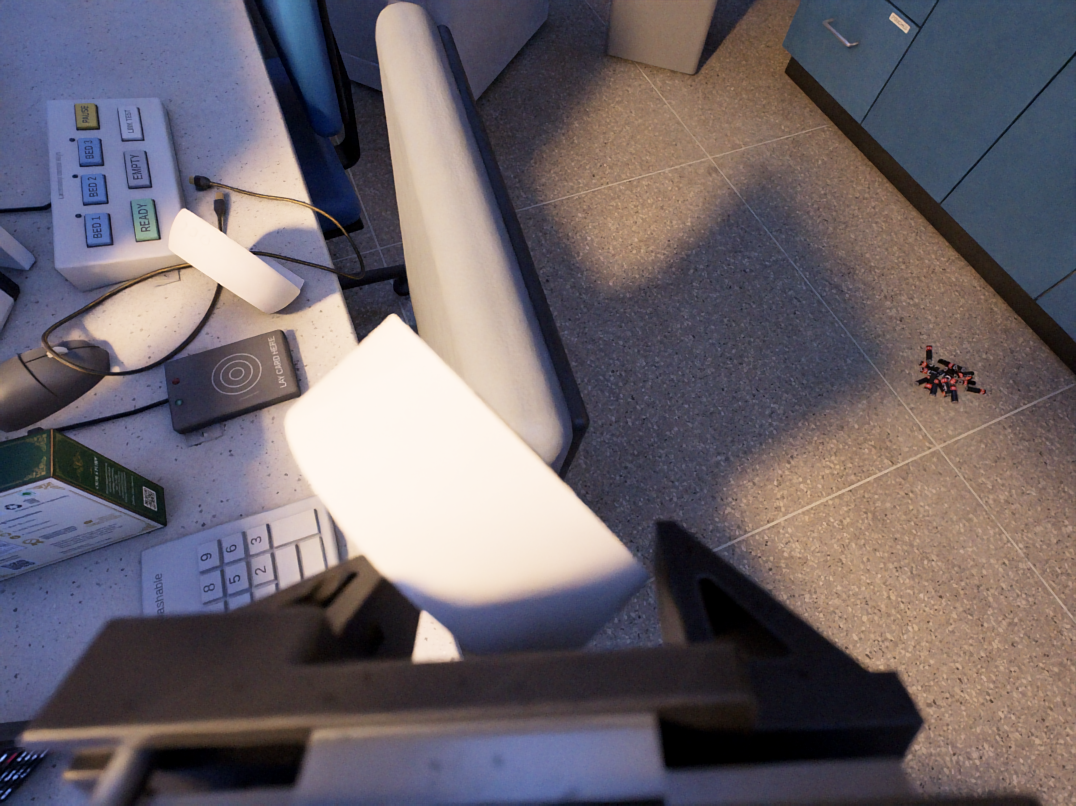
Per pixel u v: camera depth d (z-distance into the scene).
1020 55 1.307
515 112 1.858
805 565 1.218
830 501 1.288
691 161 1.793
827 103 1.914
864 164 1.830
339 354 0.550
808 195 1.749
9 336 0.540
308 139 0.989
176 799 0.064
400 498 0.088
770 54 2.085
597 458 1.307
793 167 1.805
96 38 0.755
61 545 0.427
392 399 0.095
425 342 0.569
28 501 0.363
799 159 1.825
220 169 0.656
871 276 1.609
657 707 0.062
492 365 0.278
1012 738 1.085
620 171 1.755
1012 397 1.445
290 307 0.572
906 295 1.583
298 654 0.071
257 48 0.764
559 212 1.660
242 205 0.632
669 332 1.482
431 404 0.092
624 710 0.062
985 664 1.144
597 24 2.116
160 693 0.067
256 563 0.441
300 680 0.067
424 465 0.089
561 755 0.060
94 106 0.644
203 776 0.070
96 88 0.709
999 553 1.253
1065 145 1.285
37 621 0.428
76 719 0.065
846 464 1.333
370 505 0.088
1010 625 1.182
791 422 1.377
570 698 0.063
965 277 1.626
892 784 0.060
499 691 0.064
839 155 1.844
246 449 0.500
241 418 0.514
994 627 1.178
